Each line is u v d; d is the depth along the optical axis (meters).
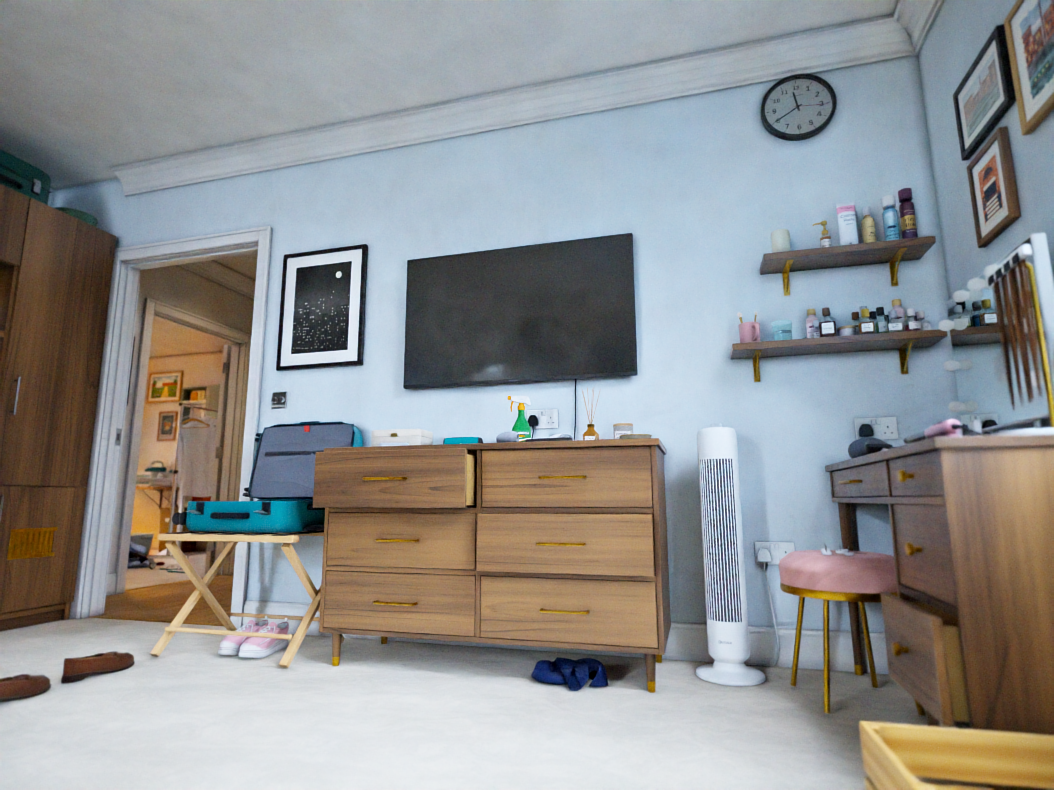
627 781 1.369
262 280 3.272
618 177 2.818
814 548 2.344
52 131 3.256
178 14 2.475
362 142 3.226
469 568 2.194
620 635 2.013
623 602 2.028
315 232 3.250
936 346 2.340
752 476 2.448
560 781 1.370
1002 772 1.112
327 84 2.894
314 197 3.290
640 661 2.379
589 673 2.136
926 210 2.428
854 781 1.365
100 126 3.214
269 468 2.924
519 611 2.119
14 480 3.011
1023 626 1.186
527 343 2.750
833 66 2.612
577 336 2.690
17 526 3.014
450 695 1.973
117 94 2.961
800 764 1.454
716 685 2.070
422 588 2.231
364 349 3.048
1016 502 1.222
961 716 1.217
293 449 2.924
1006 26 1.801
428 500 2.163
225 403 5.463
